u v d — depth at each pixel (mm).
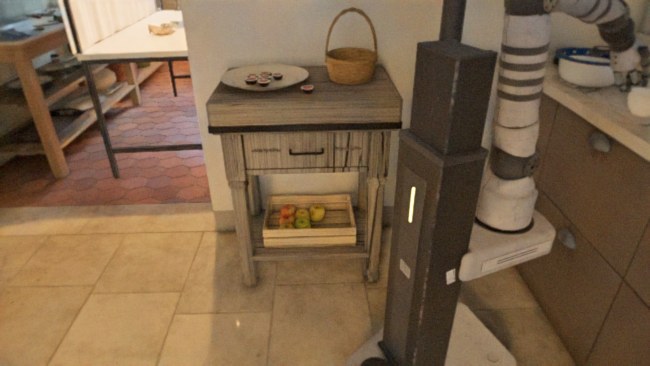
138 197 2592
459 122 823
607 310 1258
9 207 2509
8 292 1879
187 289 1896
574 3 861
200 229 2295
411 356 1134
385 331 1269
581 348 1388
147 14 3629
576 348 1522
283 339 1652
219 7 1733
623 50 1043
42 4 3488
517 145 957
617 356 1215
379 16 1774
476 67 778
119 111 3946
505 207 1028
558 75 1574
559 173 1501
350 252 1838
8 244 2186
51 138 2677
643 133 1092
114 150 2702
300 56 1844
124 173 2867
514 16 831
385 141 1562
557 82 1494
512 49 861
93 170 2908
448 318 1096
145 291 1886
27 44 2410
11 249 2150
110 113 3902
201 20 1755
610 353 1245
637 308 1135
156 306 1807
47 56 3553
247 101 1446
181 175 2832
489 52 781
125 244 2184
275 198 2059
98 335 1670
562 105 1469
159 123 3669
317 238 1846
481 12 1779
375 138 1554
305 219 1932
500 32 1822
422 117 895
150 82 4767
